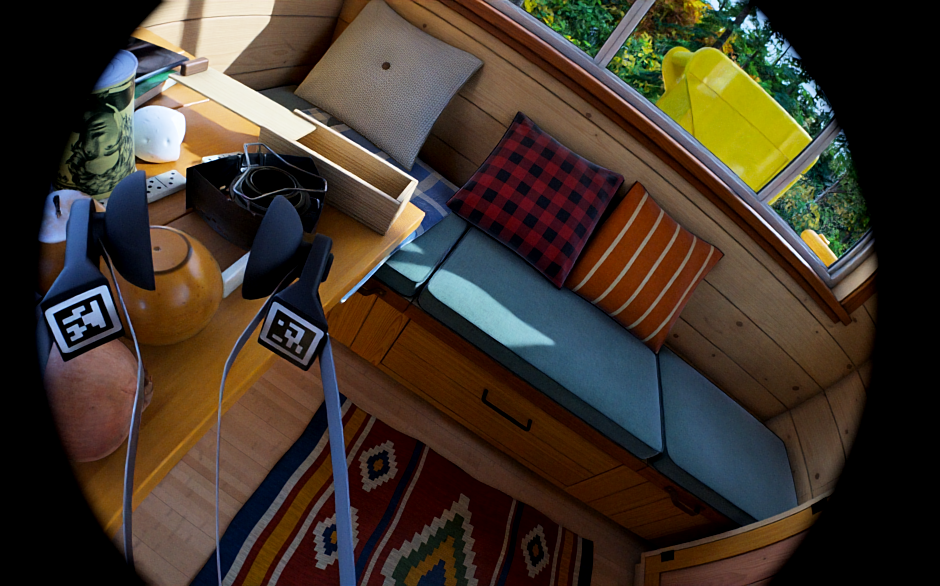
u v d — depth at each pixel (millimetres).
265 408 947
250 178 320
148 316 195
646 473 940
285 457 890
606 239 1104
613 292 1099
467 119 1198
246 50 901
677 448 924
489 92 1126
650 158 1073
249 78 983
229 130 421
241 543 731
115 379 166
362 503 914
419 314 888
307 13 997
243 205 316
